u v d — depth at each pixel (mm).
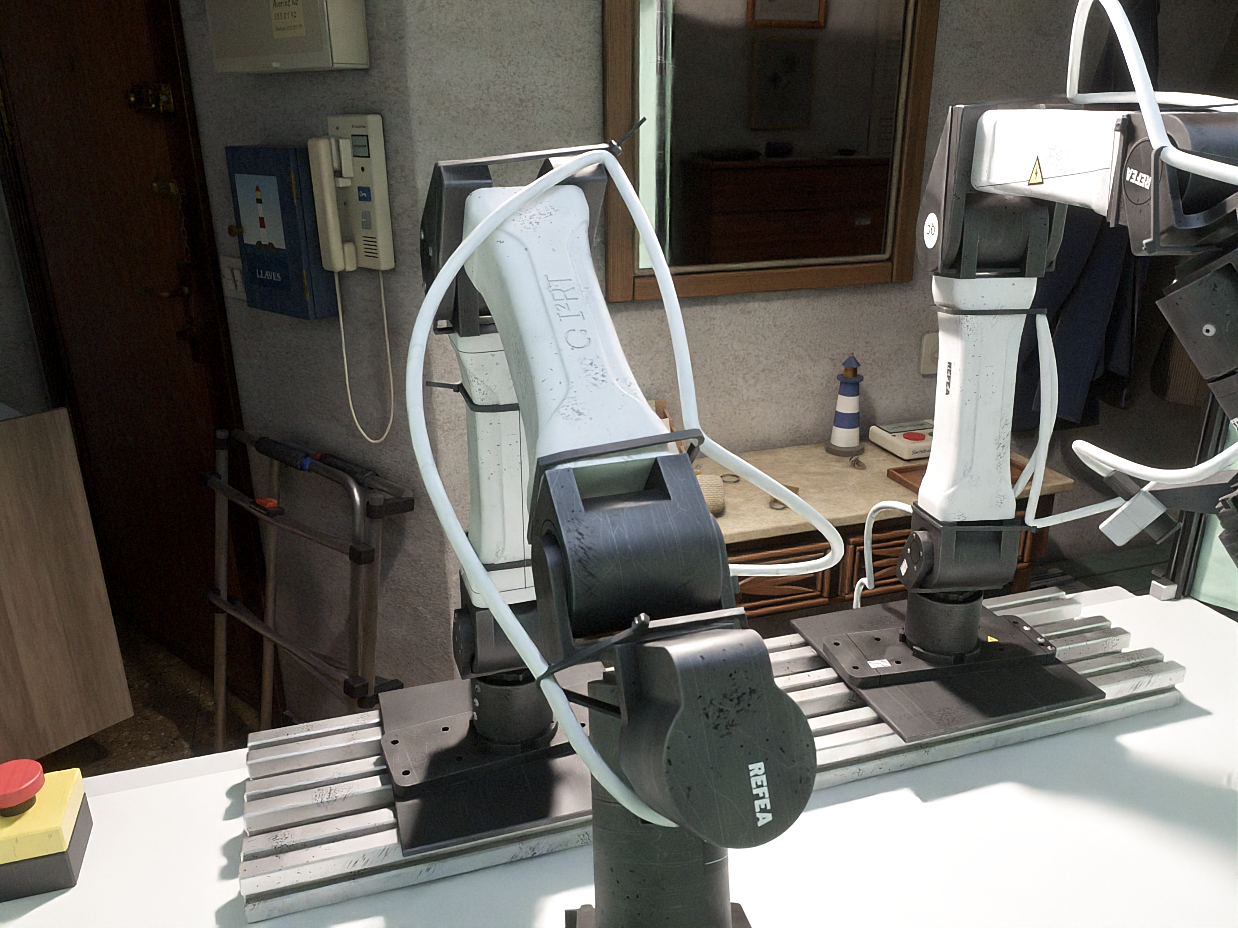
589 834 708
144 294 2151
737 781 323
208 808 752
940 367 783
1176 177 472
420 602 1770
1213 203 474
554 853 704
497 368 589
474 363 584
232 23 1523
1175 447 2146
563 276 474
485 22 1408
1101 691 811
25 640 1884
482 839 660
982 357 740
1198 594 1053
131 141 1994
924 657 838
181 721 2349
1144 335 1894
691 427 430
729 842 319
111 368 2380
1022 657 845
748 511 1526
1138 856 696
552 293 466
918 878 678
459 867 682
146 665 2587
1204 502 510
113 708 2053
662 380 1692
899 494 1587
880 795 760
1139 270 1740
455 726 756
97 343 2393
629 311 1629
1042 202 717
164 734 2301
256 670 2312
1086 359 1743
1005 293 729
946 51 1652
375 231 1507
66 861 667
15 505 1814
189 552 2386
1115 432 2074
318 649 2082
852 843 711
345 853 650
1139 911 649
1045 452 750
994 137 666
